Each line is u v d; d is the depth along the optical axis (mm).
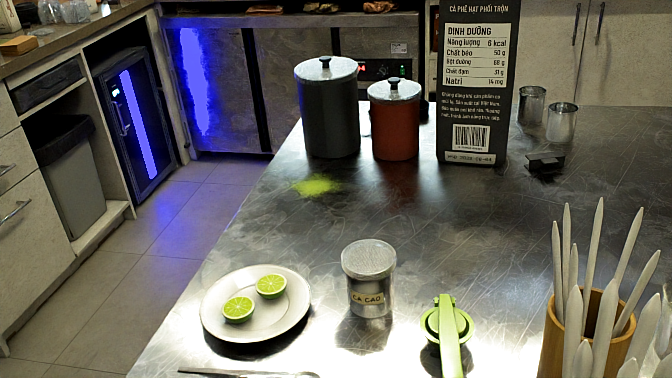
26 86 1996
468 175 1085
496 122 1052
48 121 2385
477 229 937
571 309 476
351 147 1187
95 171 2441
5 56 1944
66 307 2179
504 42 975
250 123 2891
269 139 2952
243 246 947
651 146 1125
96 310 2151
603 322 487
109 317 2112
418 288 826
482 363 702
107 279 2304
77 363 1931
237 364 731
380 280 749
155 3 2701
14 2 2563
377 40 2506
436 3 2398
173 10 2772
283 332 747
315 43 2581
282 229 980
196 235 2520
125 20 2509
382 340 746
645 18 2246
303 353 738
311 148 1192
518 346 721
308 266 889
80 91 2342
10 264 1966
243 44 2667
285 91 2747
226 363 734
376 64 2563
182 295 853
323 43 2572
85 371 1898
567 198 994
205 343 766
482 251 887
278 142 2913
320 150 1179
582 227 920
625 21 2268
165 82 2852
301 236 958
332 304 811
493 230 931
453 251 893
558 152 1086
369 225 970
